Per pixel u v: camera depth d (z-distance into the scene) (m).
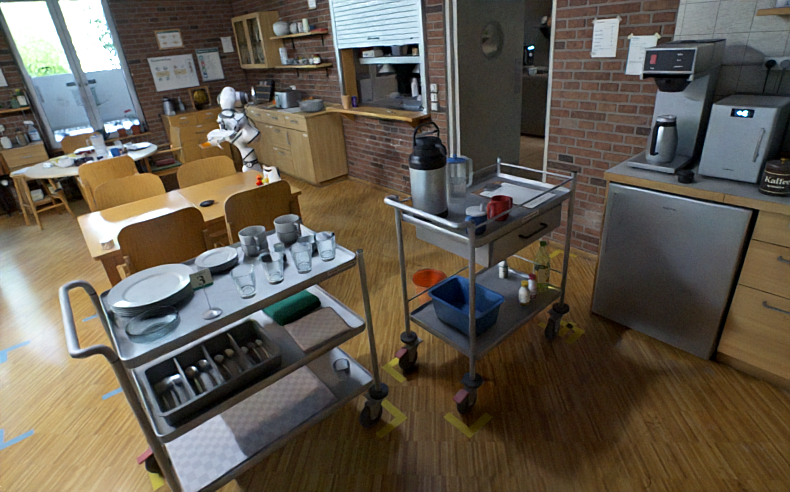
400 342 2.435
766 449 1.656
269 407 1.714
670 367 2.085
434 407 1.991
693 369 2.061
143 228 2.091
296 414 1.672
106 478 1.780
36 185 5.346
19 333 2.817
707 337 2.012
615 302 2.331
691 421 1.800
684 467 1.620
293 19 5.083
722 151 1.841
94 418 2.089
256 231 1.725
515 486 1.612
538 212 1.838
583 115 2.772
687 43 2.098
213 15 6.137
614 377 2.060
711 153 1.875
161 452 1.266
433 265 3.200
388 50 9.445
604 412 1.882
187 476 1.457
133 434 1.981
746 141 1.764
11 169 4.886
